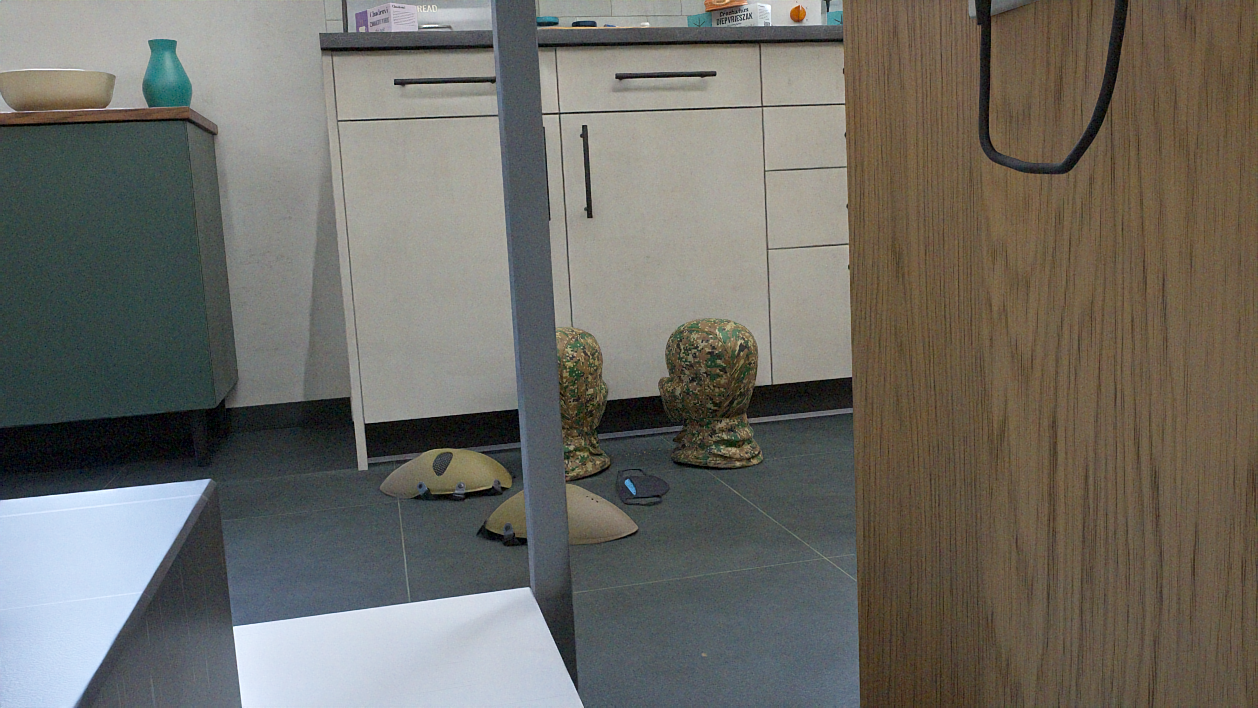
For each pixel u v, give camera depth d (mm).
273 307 2796
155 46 2521
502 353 2349
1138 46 619
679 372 2162
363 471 2295
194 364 2343
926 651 935
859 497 1043
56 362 2276
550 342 834
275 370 2816
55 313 2264
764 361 2497
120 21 2628
